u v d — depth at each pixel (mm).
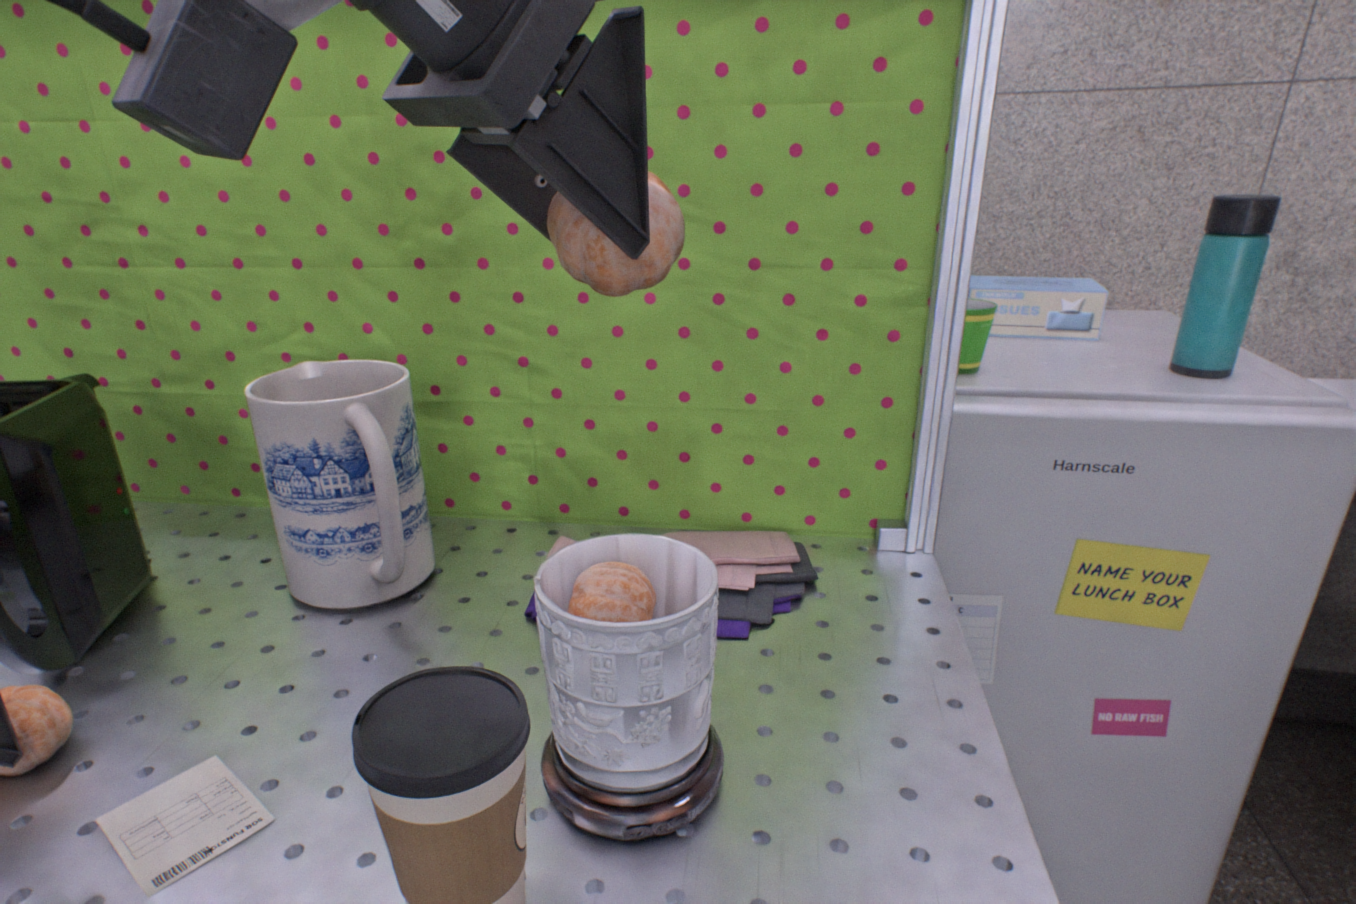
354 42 798
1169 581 988
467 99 309
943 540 1022
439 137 821
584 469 945
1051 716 1093
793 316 838
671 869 514
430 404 942
